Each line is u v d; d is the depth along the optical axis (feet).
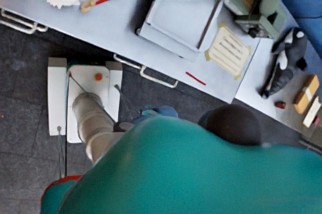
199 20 1.522
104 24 1.401
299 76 3.577
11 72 3.445
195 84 1.987
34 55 3.534
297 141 10.623
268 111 3.462
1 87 3.450
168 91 5.236
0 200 4.195
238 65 2.164
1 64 3.316
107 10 1.372
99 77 3.474
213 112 0.168
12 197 4.312
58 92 3.596
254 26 1.770
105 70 3.510
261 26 1.694
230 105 0.165
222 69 2.079
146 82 4.854
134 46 1.568
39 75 3.706
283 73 2.901
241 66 2.192
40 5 1.169
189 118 5.923
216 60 1.993
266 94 2.940
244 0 1.643
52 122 3.742
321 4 2.718
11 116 3.717
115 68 3.968
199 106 5.929
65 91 3.651
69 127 3.583
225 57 2.033
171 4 1.372
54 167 4.555
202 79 2.004
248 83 2.908
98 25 1.385
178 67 1.825
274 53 2.891
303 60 2.811
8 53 3.309
